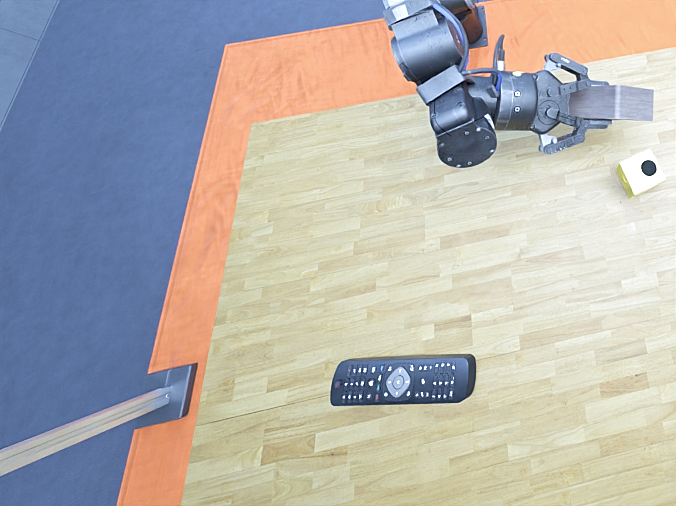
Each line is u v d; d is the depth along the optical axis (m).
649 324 0.540
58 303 1.161
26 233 1.244
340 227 0.595
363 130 0.660
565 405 0.503
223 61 0.718
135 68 1.493
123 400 1.062
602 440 0.488
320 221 0.599
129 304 1.159
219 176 0.630
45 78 1.477
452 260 0.575
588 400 0.505
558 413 0.500
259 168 0.634
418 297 0.555
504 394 0.508
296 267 0.572
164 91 1.451
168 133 1.382
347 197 0.614
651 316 0.544
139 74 1.482
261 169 0.633
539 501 0.465
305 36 0.740
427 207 0.607
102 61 1.506
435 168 0.633
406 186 0.621
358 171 0.631
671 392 0.508
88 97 1.443
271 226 0.596
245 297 0.556
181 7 1.612
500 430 0.493
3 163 1.340
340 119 0.669
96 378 1.083
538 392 0.509
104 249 1.223
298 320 0.544
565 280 0.564
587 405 0.503
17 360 1.102
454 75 0.371
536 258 0.576
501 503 0.464
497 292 0.558
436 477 0.474
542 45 0.729
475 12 0.729
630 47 0.727
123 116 1.410
